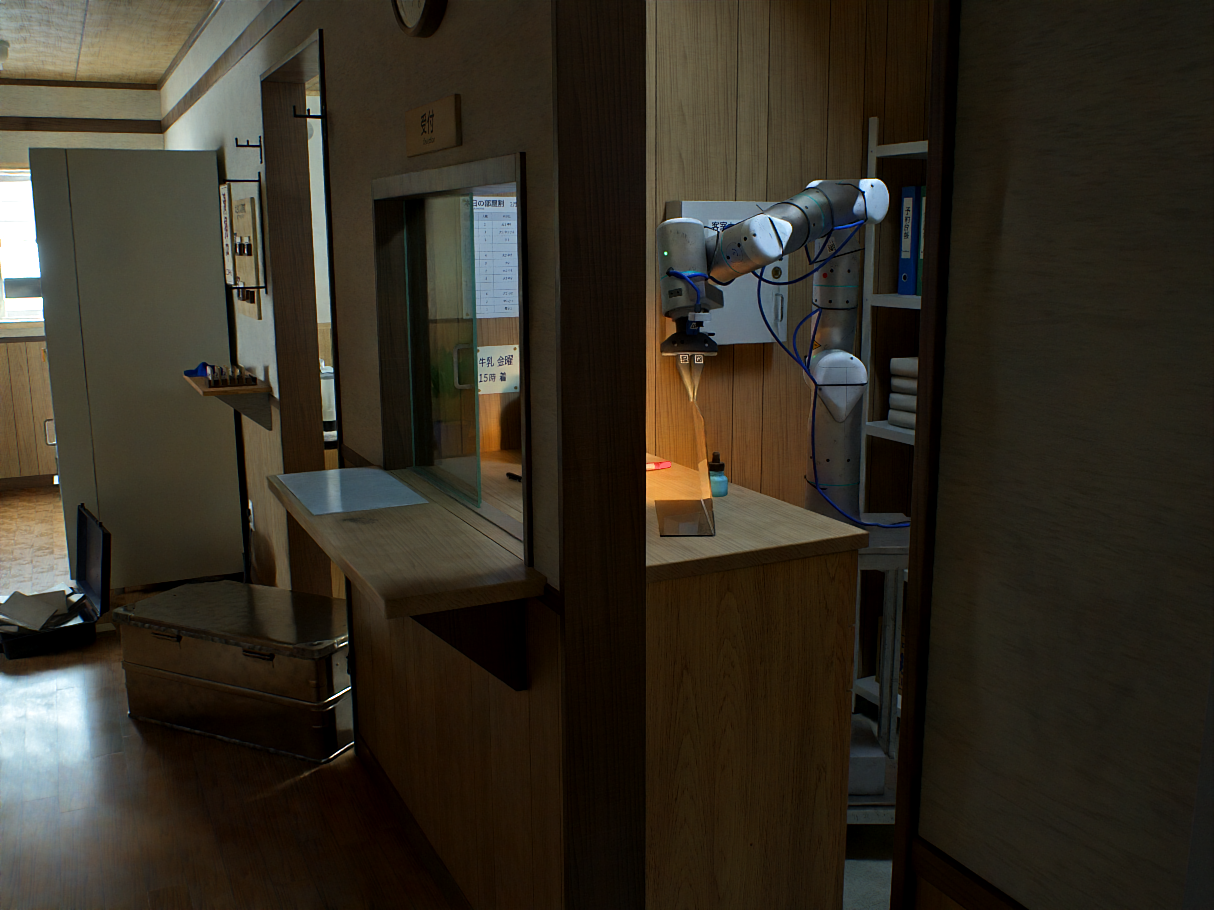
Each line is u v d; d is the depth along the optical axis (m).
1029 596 0.888
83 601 4.236
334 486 2.450
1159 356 0.762
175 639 3.308
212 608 3.437
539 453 1.785
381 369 2.576
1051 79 0.821
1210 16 0.703
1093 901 0.855
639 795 1.845
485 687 2.138
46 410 6.701
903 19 3.201
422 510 2.240
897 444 3.464
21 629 3.980
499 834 2.146
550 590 1.777
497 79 1.800
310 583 3.966
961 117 0.906
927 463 0.964
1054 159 0.826
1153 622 0.786
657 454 3.084
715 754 1.996
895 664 2.831
